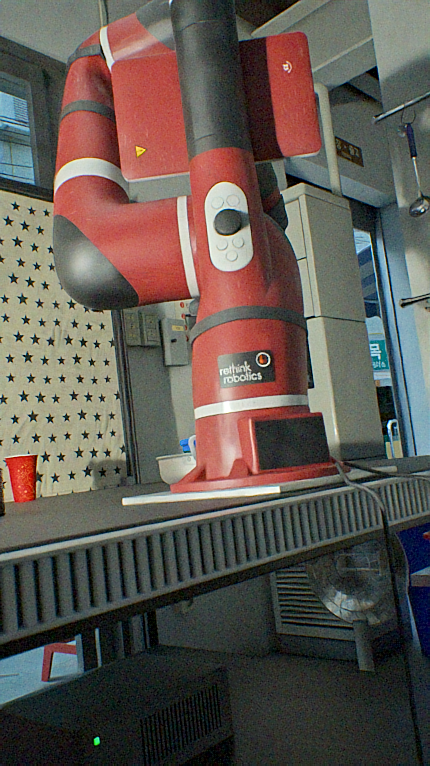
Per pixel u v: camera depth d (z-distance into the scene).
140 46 1.064
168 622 2.344
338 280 2.683
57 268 0.909
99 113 1.021
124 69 0.895
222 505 0.583
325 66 3.034
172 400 2.530
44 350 2.024
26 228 2.049
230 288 0.782
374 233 4.370
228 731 1.329
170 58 0.892
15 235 2.017
